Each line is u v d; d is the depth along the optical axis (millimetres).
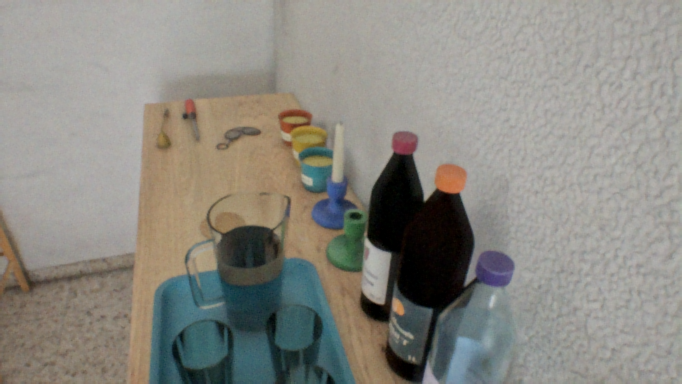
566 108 423
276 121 1305
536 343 507
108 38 1518
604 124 387
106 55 1542
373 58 835
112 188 1791
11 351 1624
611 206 391
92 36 1500
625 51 360
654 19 335
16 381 1531
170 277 781
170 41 1582
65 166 1690
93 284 1903
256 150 1160
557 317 470
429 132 674
